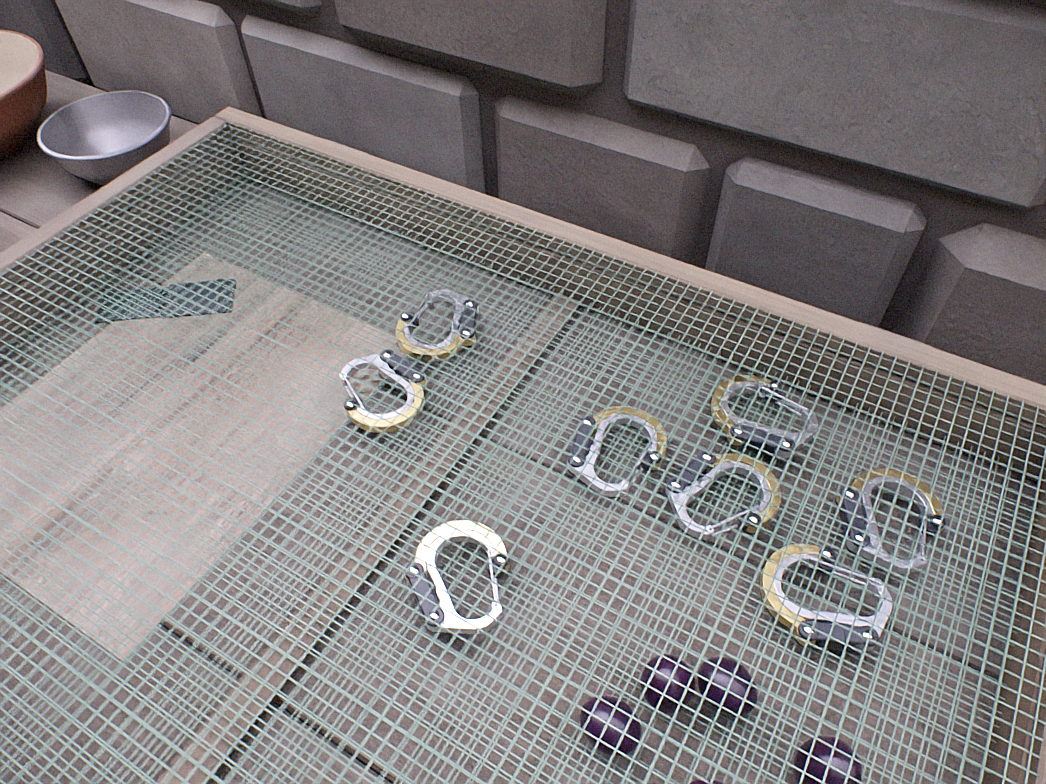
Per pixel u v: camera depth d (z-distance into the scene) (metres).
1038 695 0.400
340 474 0.566
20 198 0.798
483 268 0.705
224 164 0.771
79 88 0.943
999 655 0.469
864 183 0.577
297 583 0.510
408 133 0.770
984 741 0.438
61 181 0.816
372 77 0.745
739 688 0.423
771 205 0.605
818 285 0.632
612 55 0.614
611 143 0.656
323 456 0.562
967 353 0.602
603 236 0.628
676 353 0.636
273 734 0.449
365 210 0.738
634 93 0.617
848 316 0.637
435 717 0.453
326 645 0.483
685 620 0.488
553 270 0.658
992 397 0.510
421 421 0.596
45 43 0.991
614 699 0.425
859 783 0.386
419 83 0.720
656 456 0.538
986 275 0.552
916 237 0.571
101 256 0.690
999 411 0.527
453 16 0.641
